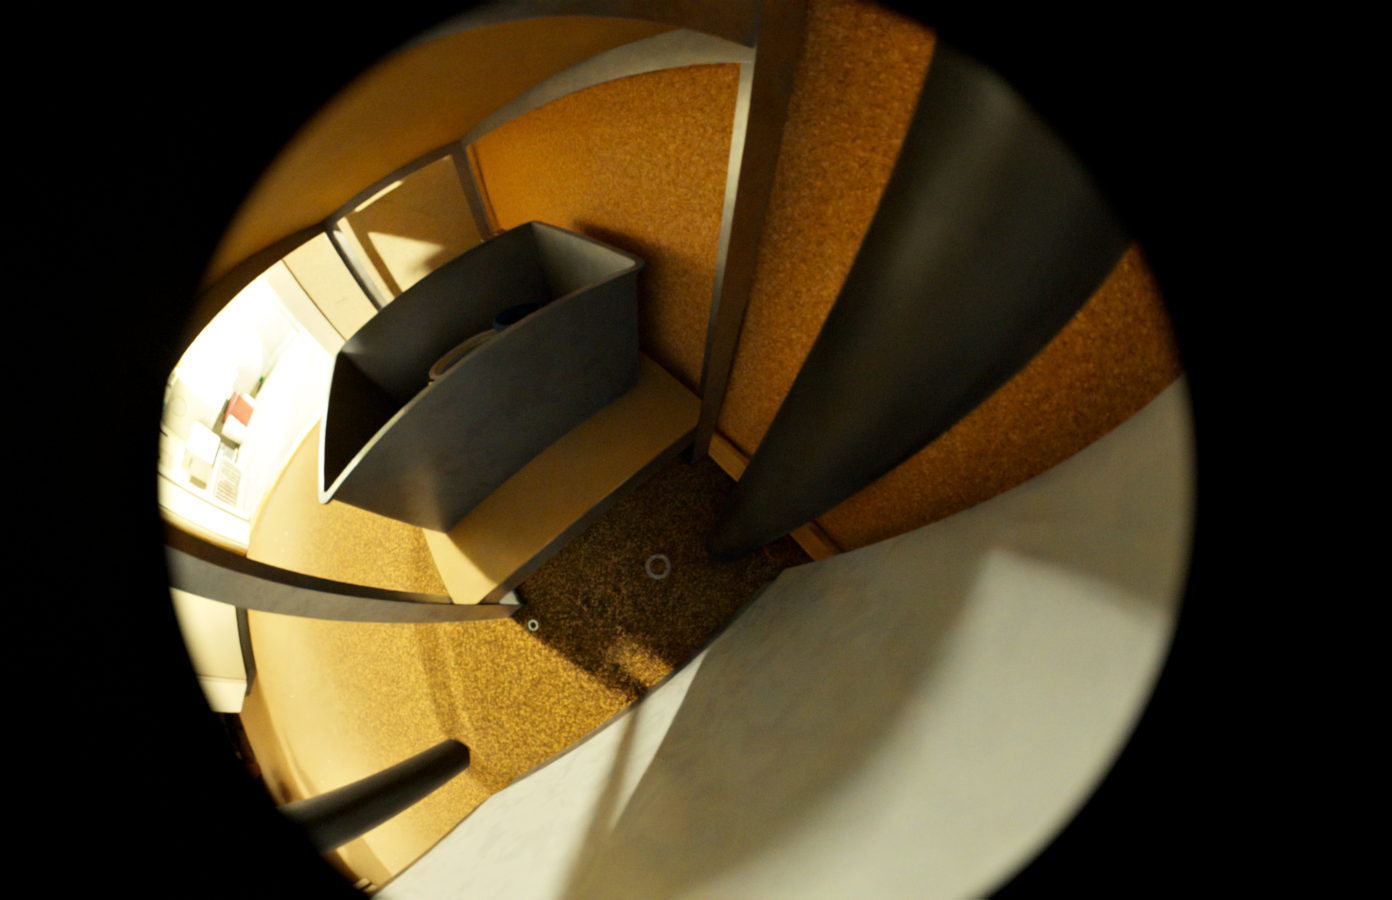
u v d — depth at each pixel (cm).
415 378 31.7
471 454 23.0
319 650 24.7
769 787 6.2
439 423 17.9
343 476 12.2
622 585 37.9
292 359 70.9
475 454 23.4
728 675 19.0
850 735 6.1
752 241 14.8
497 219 48.5
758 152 8.7
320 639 25.9
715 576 38.9
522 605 34.8
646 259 27.3
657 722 19.2
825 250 13.9
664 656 34.4
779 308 20.4
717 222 17.9
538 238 29.5
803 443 10.7
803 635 15.7
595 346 25.2
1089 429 5.0
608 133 14.9
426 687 28.4
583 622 35.6
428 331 28.8
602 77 7.6
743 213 12.3
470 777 22.8
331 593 8.3
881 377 6.2
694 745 12.4
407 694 27.0
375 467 14.7
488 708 29.0
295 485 39.2
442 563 26.2
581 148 18.1
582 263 26.7
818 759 6.1
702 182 15.4
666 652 34.6
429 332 29.0
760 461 15.3
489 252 27.4
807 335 20.2
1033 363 7.2
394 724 23.7
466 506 27.2
